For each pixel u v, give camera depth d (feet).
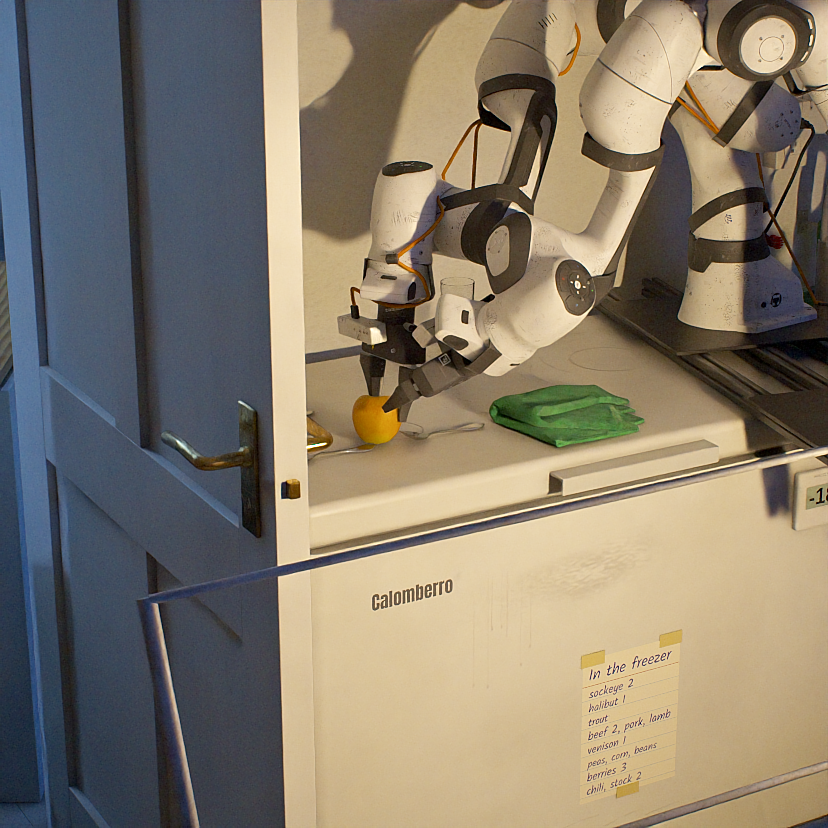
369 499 8.397
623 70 7.999
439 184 8.894
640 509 9.156
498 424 9.253
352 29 10.097
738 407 9.466
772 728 9.991
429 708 8.870
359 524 8.393
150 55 7.607
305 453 7.100
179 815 4.281
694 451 9.060
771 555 9.651
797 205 11.883
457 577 8.743
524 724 9.172
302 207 10.240
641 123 8.077
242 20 6.685
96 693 9.560
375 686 8.688
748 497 9.470
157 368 8.088
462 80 10.500
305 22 9.957
